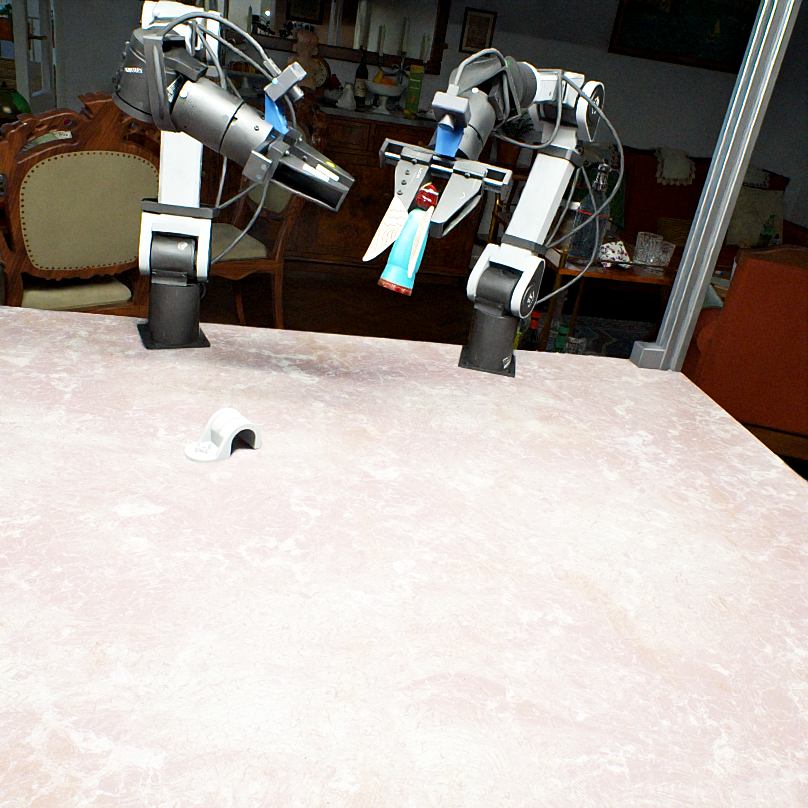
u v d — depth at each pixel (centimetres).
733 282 251.3
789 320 250.5
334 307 402.0
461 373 117.6
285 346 116.9
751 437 111.9
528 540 79.5
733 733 59.7
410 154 85.0
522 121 446.0
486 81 88.6
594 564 77.4
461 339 386.5
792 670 67.3
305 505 79.2
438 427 99.9
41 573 64.4
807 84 495.1
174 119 76.4
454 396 109.4
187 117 75.8
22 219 197.1
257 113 77.2
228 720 53.9
